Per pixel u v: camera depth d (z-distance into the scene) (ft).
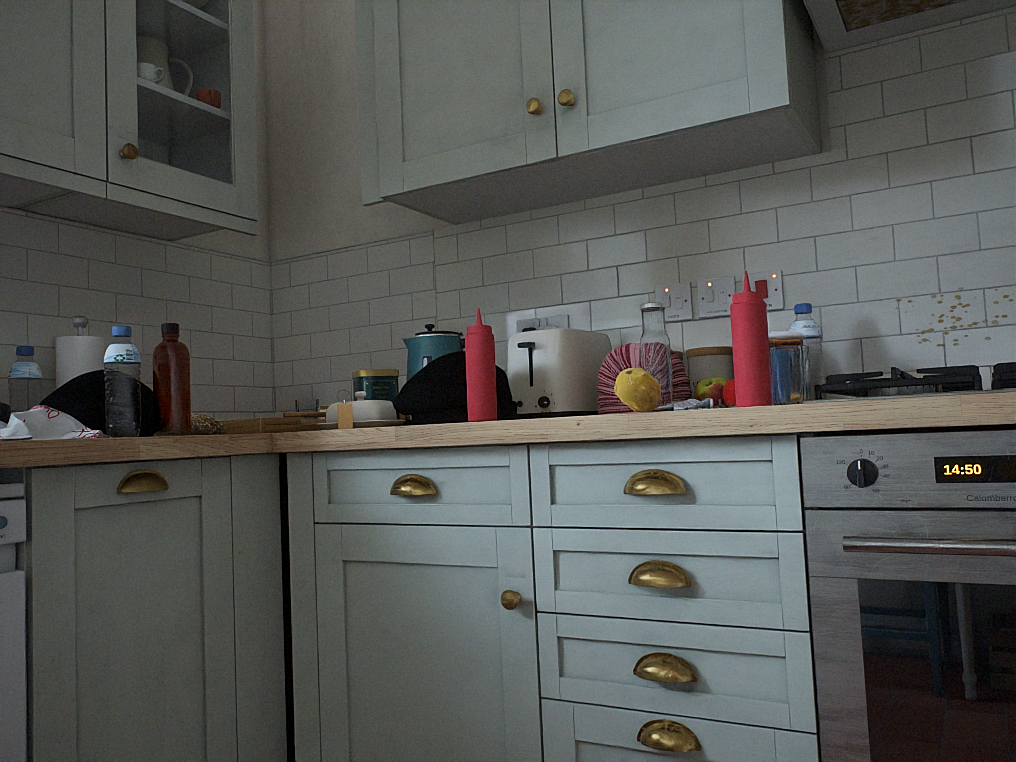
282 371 8.281
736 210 6.073
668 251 6.321
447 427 4.863
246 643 5.417
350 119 7.988
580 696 4.521
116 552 4.693
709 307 6.114
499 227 7.079
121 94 5.851
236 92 6.784
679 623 4.268
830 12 5.210
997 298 5.231
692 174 6.149
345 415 5.403
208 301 7.715
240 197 6.739
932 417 3.604
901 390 4.079
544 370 5.601
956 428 5.342
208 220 6.455
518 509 4.753
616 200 6.549
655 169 5.990
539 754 4.632
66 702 4.355
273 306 8.375
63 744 4.325
